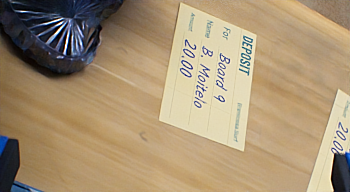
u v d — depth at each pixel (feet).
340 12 7.281
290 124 2.290
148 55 2.155
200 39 2.265
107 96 2.036
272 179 2.174
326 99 2.402
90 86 2.024
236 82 2.260
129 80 2.090
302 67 2.411
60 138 1.919
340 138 2.358
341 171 0.461
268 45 2.384
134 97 2.074
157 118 2.081
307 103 2.357
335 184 0.471
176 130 2.093
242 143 2.177
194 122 2.131
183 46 2.224
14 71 1.936
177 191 2.014
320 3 7.203
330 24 2.556
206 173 2.080
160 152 2.040
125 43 2.135
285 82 2.351
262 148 2.204
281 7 2.481
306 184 2.223
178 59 2.196
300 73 2.397
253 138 2.204
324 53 2.483
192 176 2.055
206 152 2.108
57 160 1.890
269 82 2.321
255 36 2.373
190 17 2.282
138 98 2.079
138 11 2.204
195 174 2.062
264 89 2.300
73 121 1.957
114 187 1.933
